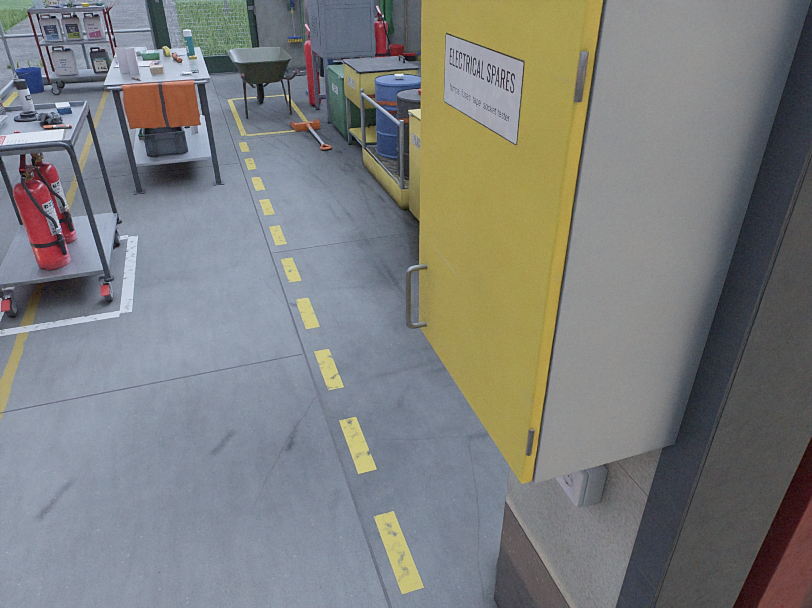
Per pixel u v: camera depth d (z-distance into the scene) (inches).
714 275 29.56
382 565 75.13
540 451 31.94
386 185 180.12
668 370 32.06
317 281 135.88
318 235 156.33
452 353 39.88
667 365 31.82
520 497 59.05
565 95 22.87
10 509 82.62
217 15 703.53
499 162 28.91
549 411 30.58
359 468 88.63
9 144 108.27
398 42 356.51
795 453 36.69
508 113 27.22
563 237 25.48
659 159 24.99
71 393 103.29
